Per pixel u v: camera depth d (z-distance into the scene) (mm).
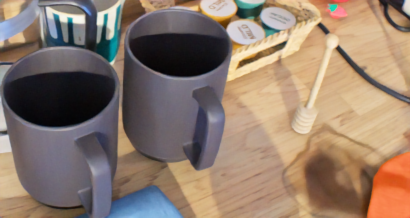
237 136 430
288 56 503
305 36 487
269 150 412
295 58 499
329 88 460
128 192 398
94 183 314
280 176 389
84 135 328
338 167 386
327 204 359
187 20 412
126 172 414
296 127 422
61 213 389
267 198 375
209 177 400
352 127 417
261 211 366
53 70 400
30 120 420
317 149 405
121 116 465
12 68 372
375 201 343
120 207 364
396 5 534
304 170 389
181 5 591
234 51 450
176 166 413
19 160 368
